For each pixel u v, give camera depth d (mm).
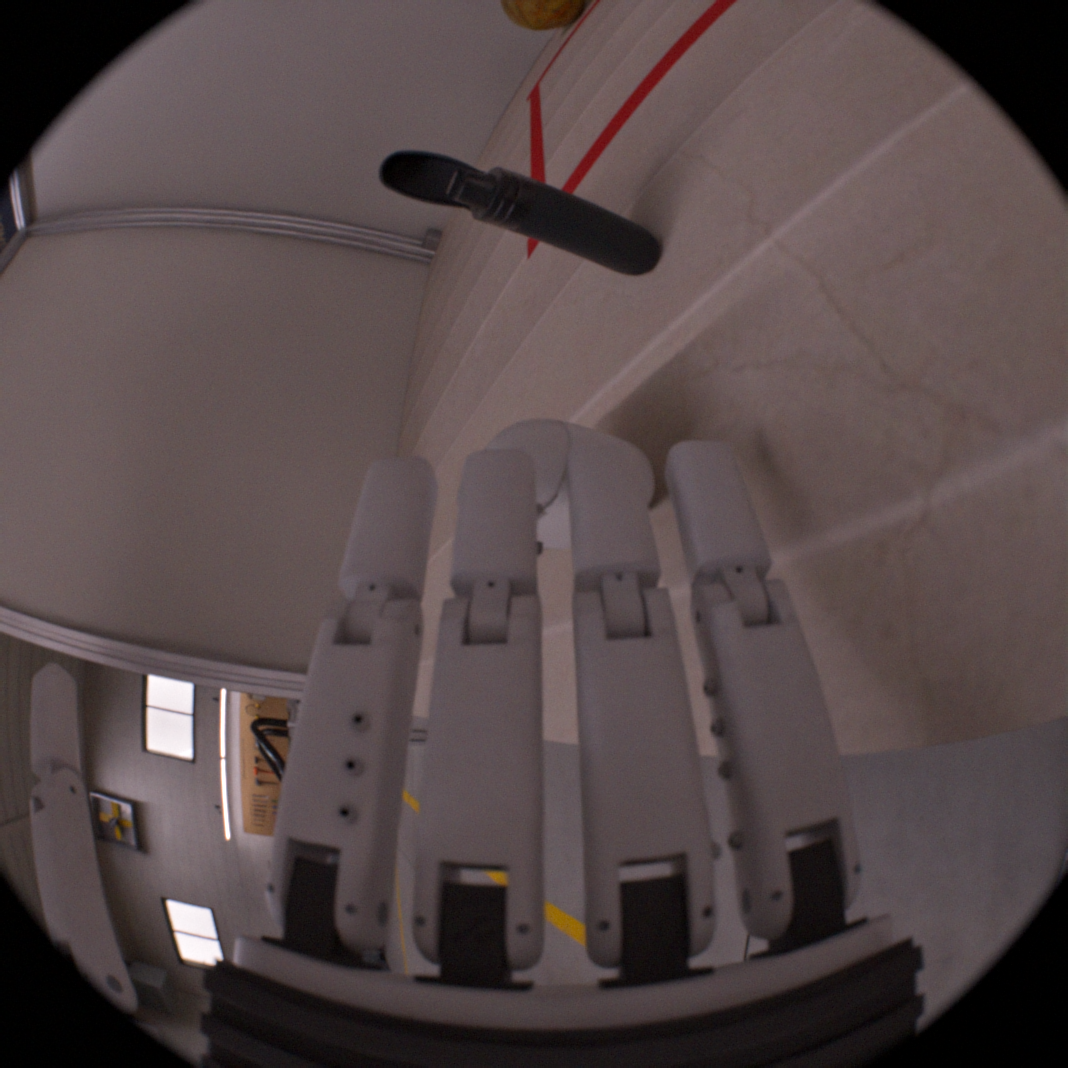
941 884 383
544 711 166
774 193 90
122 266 479
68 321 416
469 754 54
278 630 488
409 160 140
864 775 626
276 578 505
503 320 280
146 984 2094
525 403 225
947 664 51
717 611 67
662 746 53
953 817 428
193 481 484
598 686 60
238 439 526
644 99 152
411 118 487
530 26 288
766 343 95
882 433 68
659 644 63
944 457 56
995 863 303
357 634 71
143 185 442
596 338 170
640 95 155
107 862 3405
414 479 88
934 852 430
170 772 4625
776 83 80
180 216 523
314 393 592
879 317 67
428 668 321
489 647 65
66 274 416
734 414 104
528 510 83
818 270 80
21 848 1533
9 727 2146
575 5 252
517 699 59
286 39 292
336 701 60
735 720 55
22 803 1940
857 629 69
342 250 682
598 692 59
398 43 352
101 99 208
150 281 504
